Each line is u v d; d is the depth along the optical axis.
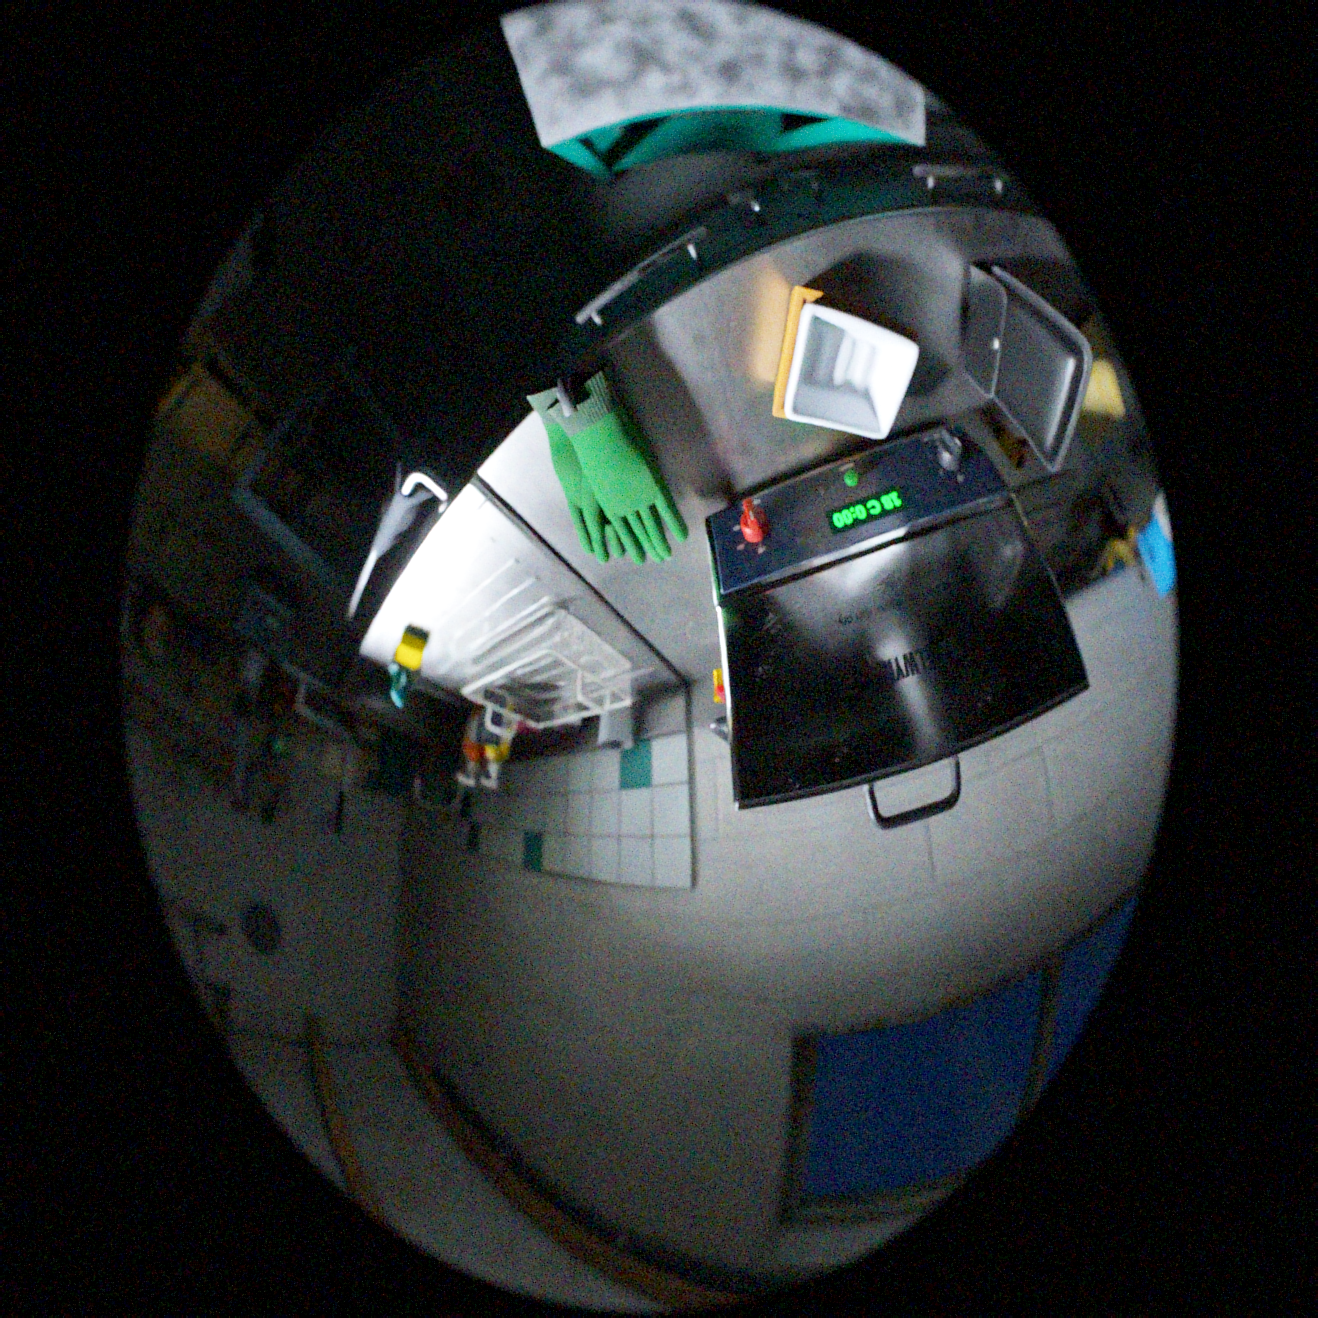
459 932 0.956
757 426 0.278
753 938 0.511
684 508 0.366
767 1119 0.321
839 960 0.409
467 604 0.508
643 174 0.457
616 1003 0.589
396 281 0.540
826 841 0.508
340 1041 0.624
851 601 0.233
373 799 1.381
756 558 0.296
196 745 0.431
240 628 0.422
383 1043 0.841
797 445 0.289
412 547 0.458
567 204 0.512
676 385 0.250
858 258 0.135
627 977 0.604
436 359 0.814
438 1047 0.805
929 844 0.391
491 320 0.760
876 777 0.186
